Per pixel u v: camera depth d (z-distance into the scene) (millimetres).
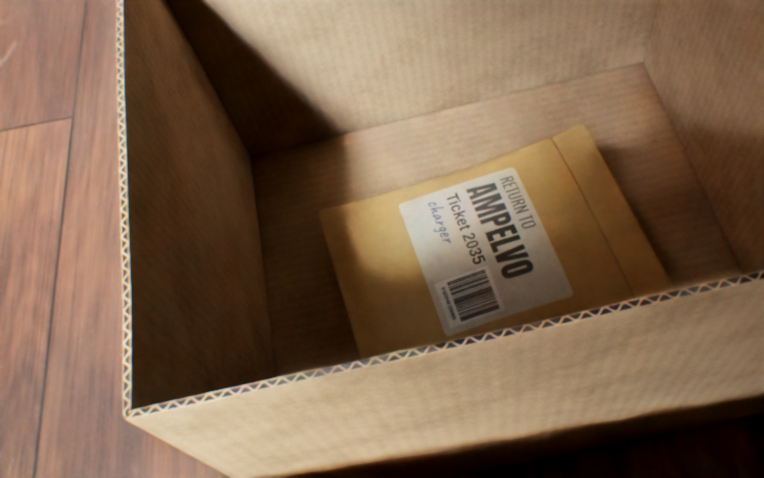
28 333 645
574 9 590
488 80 648
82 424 597
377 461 447
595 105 647
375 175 652
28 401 614
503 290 553
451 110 672
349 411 345
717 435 512
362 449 415
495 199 589
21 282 671
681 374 386
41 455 590
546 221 573
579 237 565
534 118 652
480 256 566
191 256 431
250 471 414
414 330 555
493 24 590
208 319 436
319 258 624
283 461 408
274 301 613
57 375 621
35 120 761
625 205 582
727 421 515
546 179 593
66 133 745
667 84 616
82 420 598
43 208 706
